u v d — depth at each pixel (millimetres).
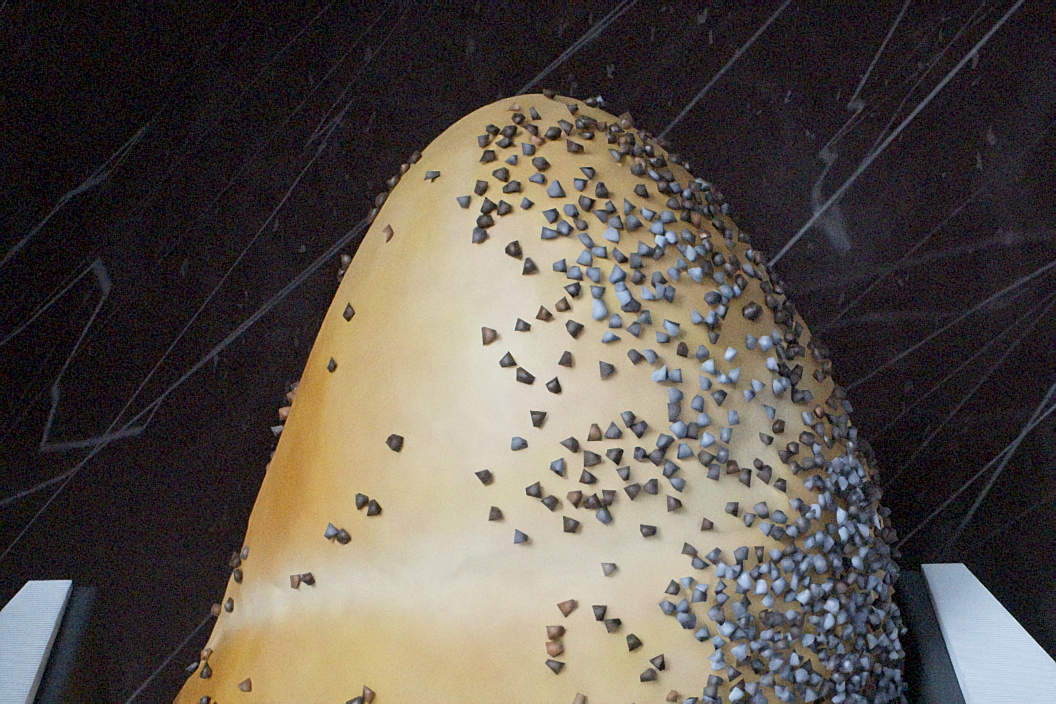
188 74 330
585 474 172
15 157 352
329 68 313
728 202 267
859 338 253
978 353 244
